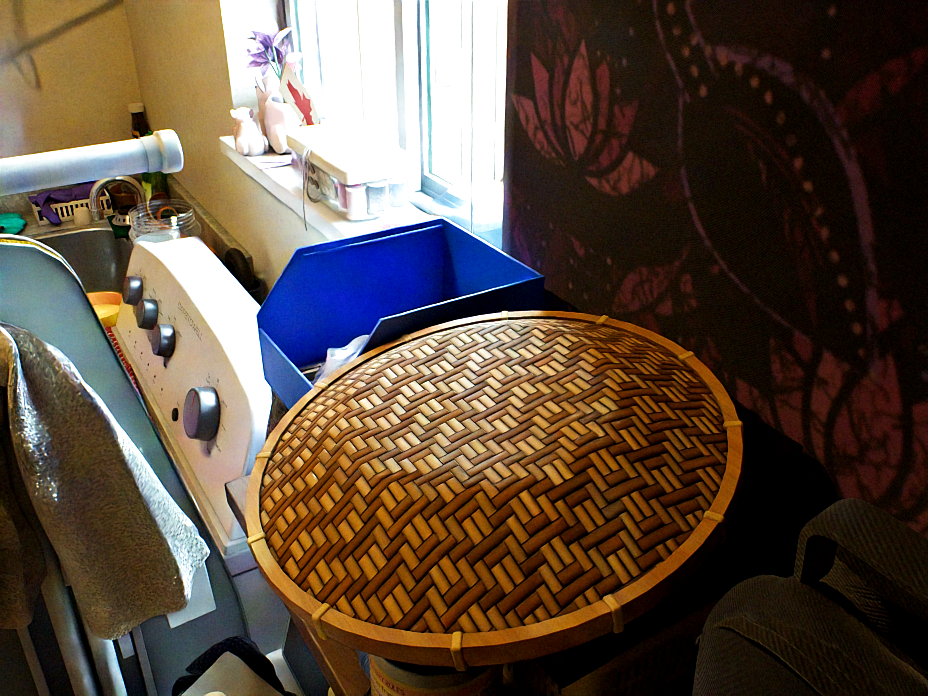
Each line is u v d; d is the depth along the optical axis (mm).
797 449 542
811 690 349
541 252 763
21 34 2004
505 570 431
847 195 483
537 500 448
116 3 2079
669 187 604
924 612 376
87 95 2130
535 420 495
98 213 1846
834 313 511
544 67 694
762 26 504
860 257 486
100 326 825
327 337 834
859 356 504
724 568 558
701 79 554
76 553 741
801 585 375
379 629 430
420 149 1237
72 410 718
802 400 548
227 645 849
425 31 1155
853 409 517
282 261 1497
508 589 427
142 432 894
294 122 1409
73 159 721
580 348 548
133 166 748
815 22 473
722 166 557
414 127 1203
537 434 484
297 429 573
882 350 490
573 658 500
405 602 435
